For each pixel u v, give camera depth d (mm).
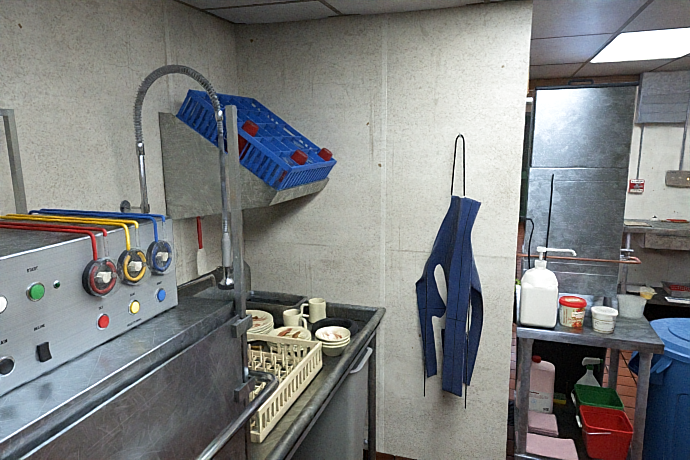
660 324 2674
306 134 2382
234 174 1085
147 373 880
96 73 1633
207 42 2198
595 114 2267
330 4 2037
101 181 1673
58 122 1509
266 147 1949
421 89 2180
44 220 989
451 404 2399
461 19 2081
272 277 2580
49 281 801
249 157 1980
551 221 2404
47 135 1476
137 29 1797
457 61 2114
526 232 2448
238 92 2452
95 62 1628
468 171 2180
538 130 2350
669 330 2581
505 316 2243
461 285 2159
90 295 879
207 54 2202
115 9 1698
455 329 2174
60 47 1505
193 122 1920
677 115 4567
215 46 2257
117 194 1742
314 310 2346
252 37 2379
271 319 2215
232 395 1131
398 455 2536
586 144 2299
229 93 2384
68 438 711
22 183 1292
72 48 1545
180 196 1953
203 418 1026
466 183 2192
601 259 2338
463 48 2098
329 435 2213
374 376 2389
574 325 2254
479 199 2187
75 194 1578
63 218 1007
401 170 2271
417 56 2161
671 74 4525
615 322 2318
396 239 2336
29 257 766
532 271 2254
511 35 2034
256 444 1448
